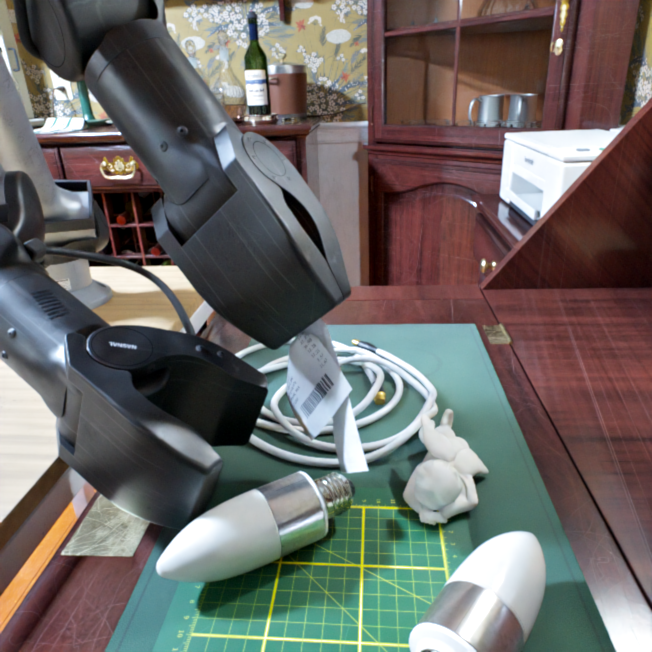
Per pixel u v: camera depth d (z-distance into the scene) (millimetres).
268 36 2051
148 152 343
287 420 475
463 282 1873
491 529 358
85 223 644
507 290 758
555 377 535
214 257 342
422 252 1973
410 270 2044
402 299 745
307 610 306
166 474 315
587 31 1377
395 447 425
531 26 1788
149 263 2043
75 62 343
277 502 325
